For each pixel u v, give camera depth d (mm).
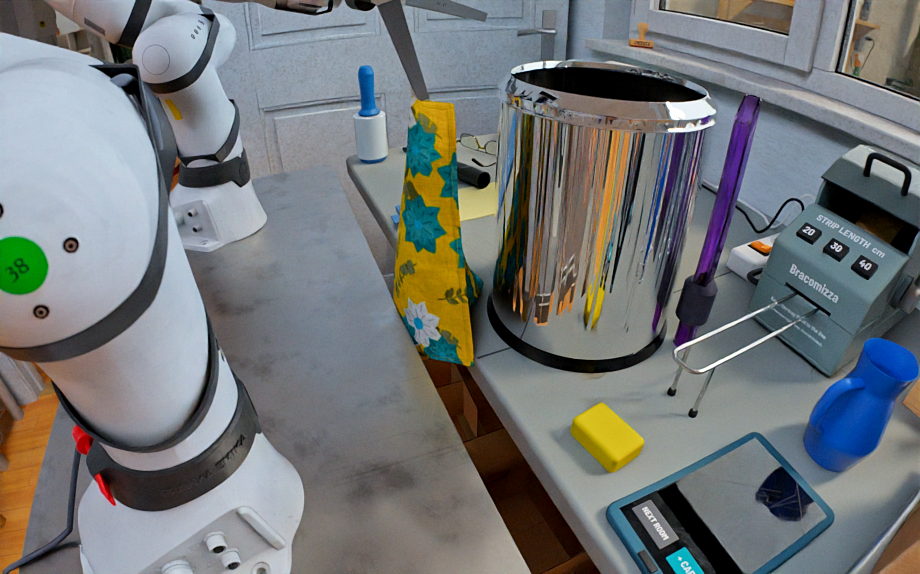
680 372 483
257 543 332
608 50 1182
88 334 153
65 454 410
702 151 421
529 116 421
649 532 359
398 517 388
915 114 629
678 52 1106
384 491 410
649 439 455
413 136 478
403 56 436
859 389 360
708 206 905
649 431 463
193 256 751
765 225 842
